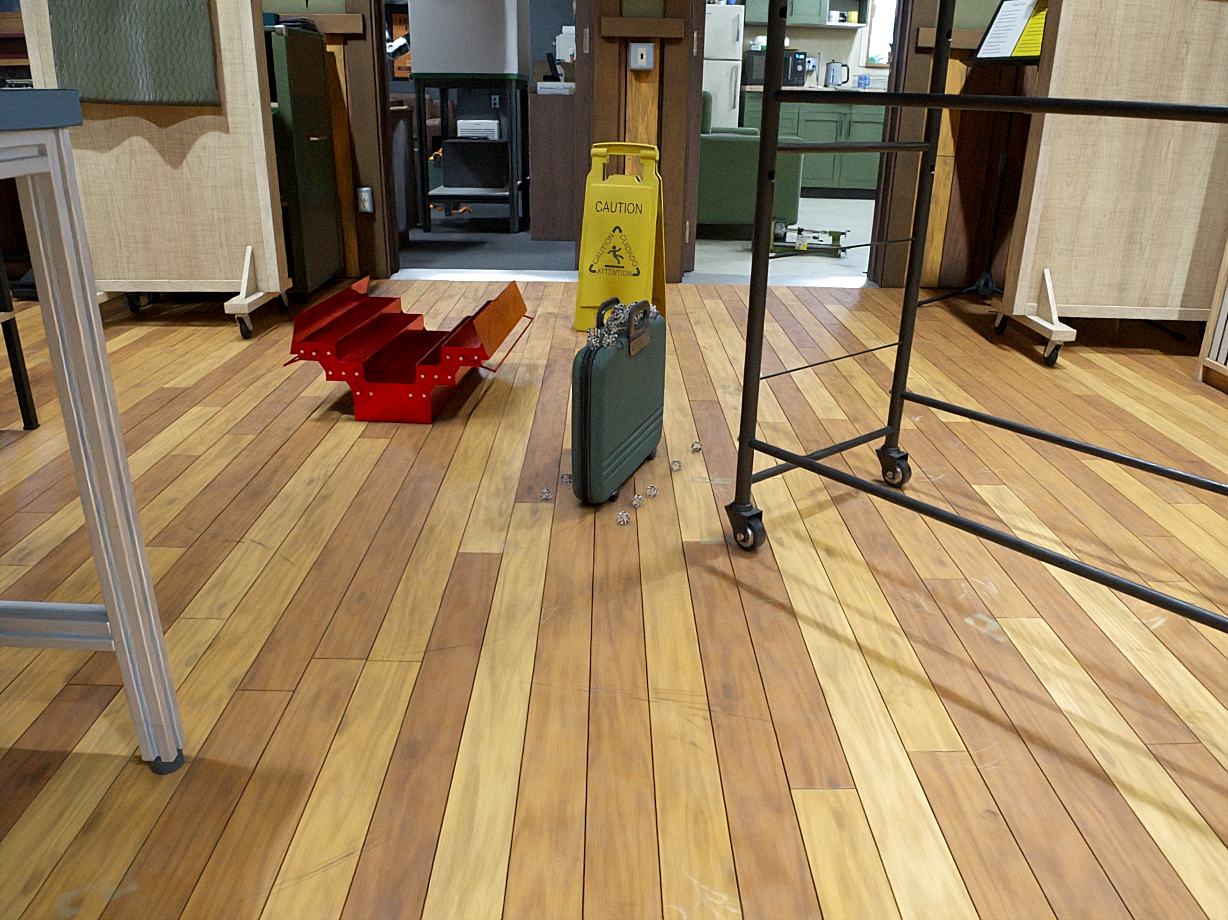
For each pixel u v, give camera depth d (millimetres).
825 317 3518
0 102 735
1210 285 2995
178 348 2930
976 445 2234
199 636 1382
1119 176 2857
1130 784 1112
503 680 1300
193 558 1614
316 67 3551
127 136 2921
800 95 1365
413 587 1539
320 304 2364
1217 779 1118
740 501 1667
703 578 1589
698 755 1159
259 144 2937
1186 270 2975
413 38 5021
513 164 5315
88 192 2986
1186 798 1087
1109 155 2832
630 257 3106
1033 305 3011
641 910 931
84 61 2782
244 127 2920
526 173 6087
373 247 4011
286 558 1623
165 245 3059
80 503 1816
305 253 3470
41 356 2824
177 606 1461
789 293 3938
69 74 2800
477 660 1345
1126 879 969
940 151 3904
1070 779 1121
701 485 1969
